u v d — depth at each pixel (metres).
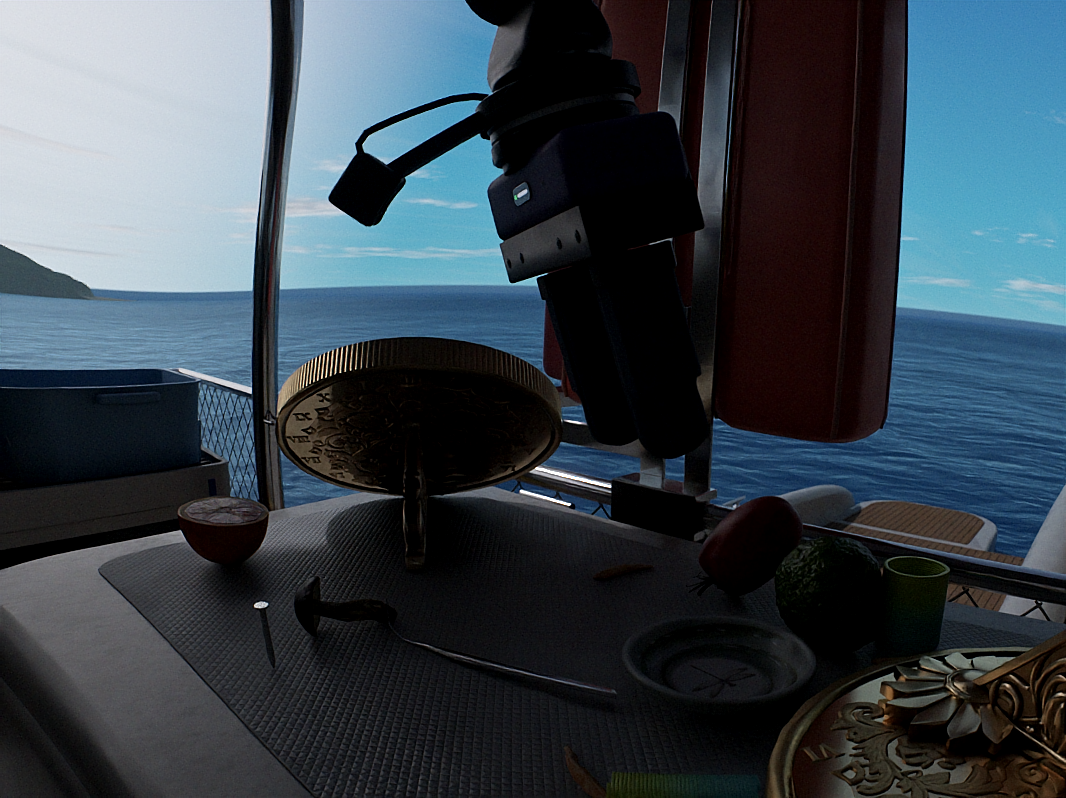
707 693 0.338
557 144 0.233
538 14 0.238
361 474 0.581
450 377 0.473
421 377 0.464
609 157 0.240
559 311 0.308
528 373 0.515
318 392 0.446
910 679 0.320
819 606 0.394
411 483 0.492
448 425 0.536
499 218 0.299
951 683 0.307
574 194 0.237
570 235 0.250
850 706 0.309
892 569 0.436
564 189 0.240
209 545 0.390
